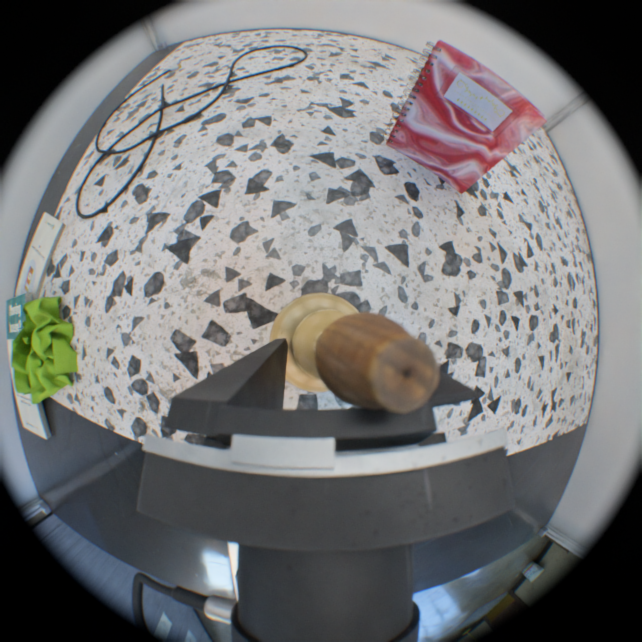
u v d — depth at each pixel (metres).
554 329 0.227
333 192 0.203
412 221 0.209
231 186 0.194
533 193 0.242
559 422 0.224
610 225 0.193
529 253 0.228
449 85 0.103
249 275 0.191
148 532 0.160
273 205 0.197
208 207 0.191
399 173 0.212
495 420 0.208
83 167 0.173
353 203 0.204
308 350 0.135
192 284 0.186
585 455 0.216
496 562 1.021
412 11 0.135
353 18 0.190
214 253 0.189
